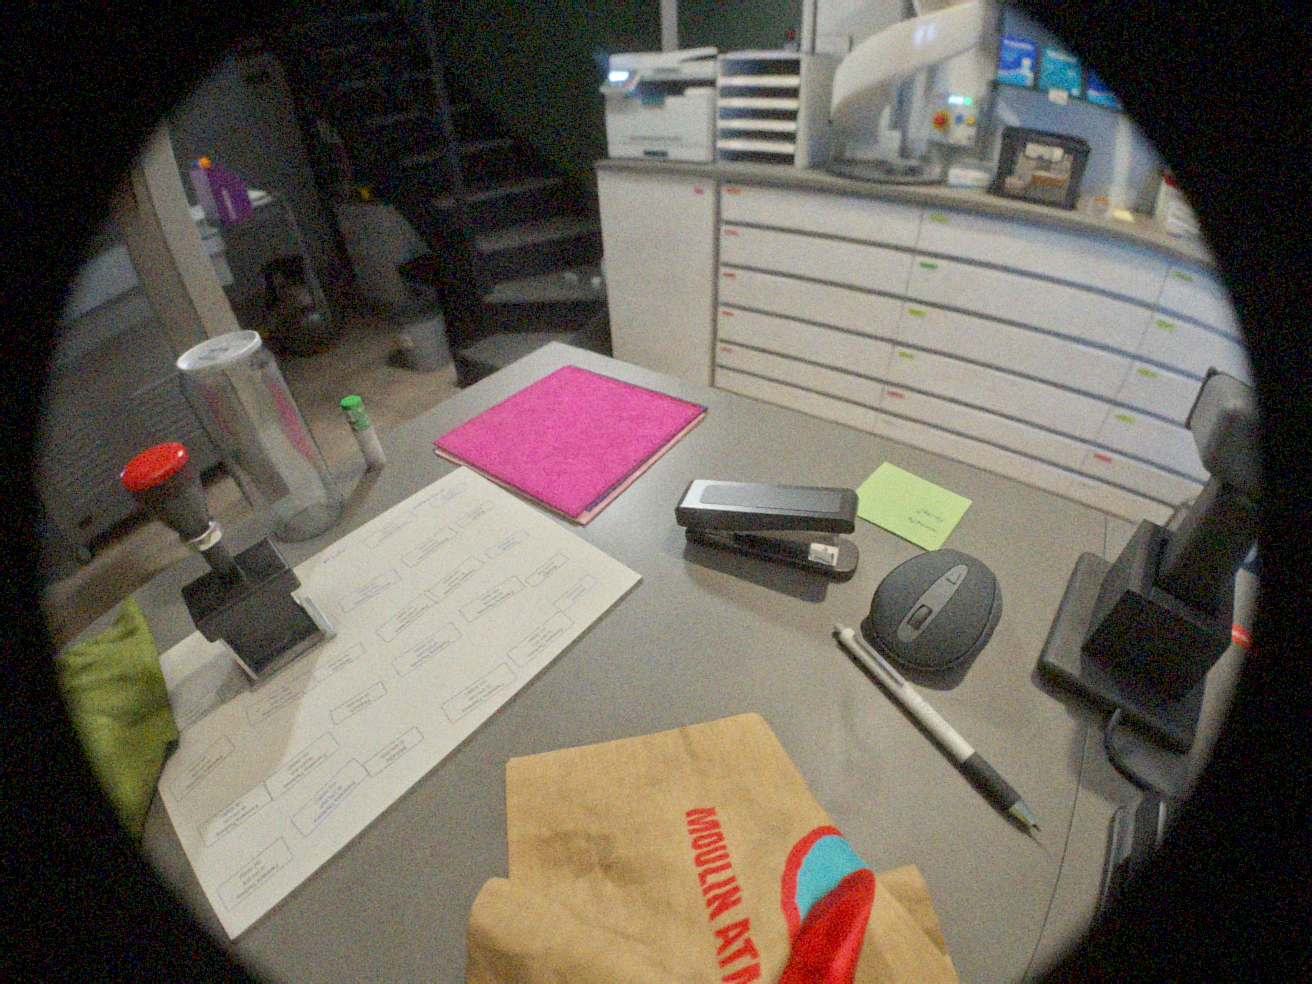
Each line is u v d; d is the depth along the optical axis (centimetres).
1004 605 33.2
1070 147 112.6
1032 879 21.2
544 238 249.8
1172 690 25.1
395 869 23.3
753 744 26.0
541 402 54.2
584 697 30.1
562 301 242.1
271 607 30.3
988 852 22.5
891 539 38.3
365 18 253.8
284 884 22.2
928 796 24.8
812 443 47.8
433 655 32.2
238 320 361.6
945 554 31.6
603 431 49.6
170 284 100.6
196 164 90.0
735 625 33.3
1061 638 29.2
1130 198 135.4
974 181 134.6
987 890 21.2
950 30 111.0
